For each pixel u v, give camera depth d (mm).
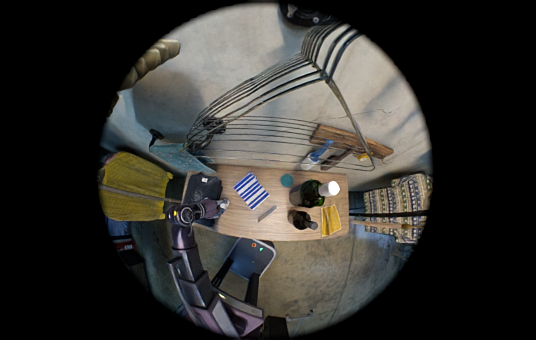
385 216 285
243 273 787
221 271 598
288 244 1120
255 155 469
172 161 332
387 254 793
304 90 157
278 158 479
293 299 767
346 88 123
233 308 185
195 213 260
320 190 279
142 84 83
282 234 478
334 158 353
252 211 521
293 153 417
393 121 129
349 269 872
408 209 221
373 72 66
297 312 633
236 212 517
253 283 618
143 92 104
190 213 226
